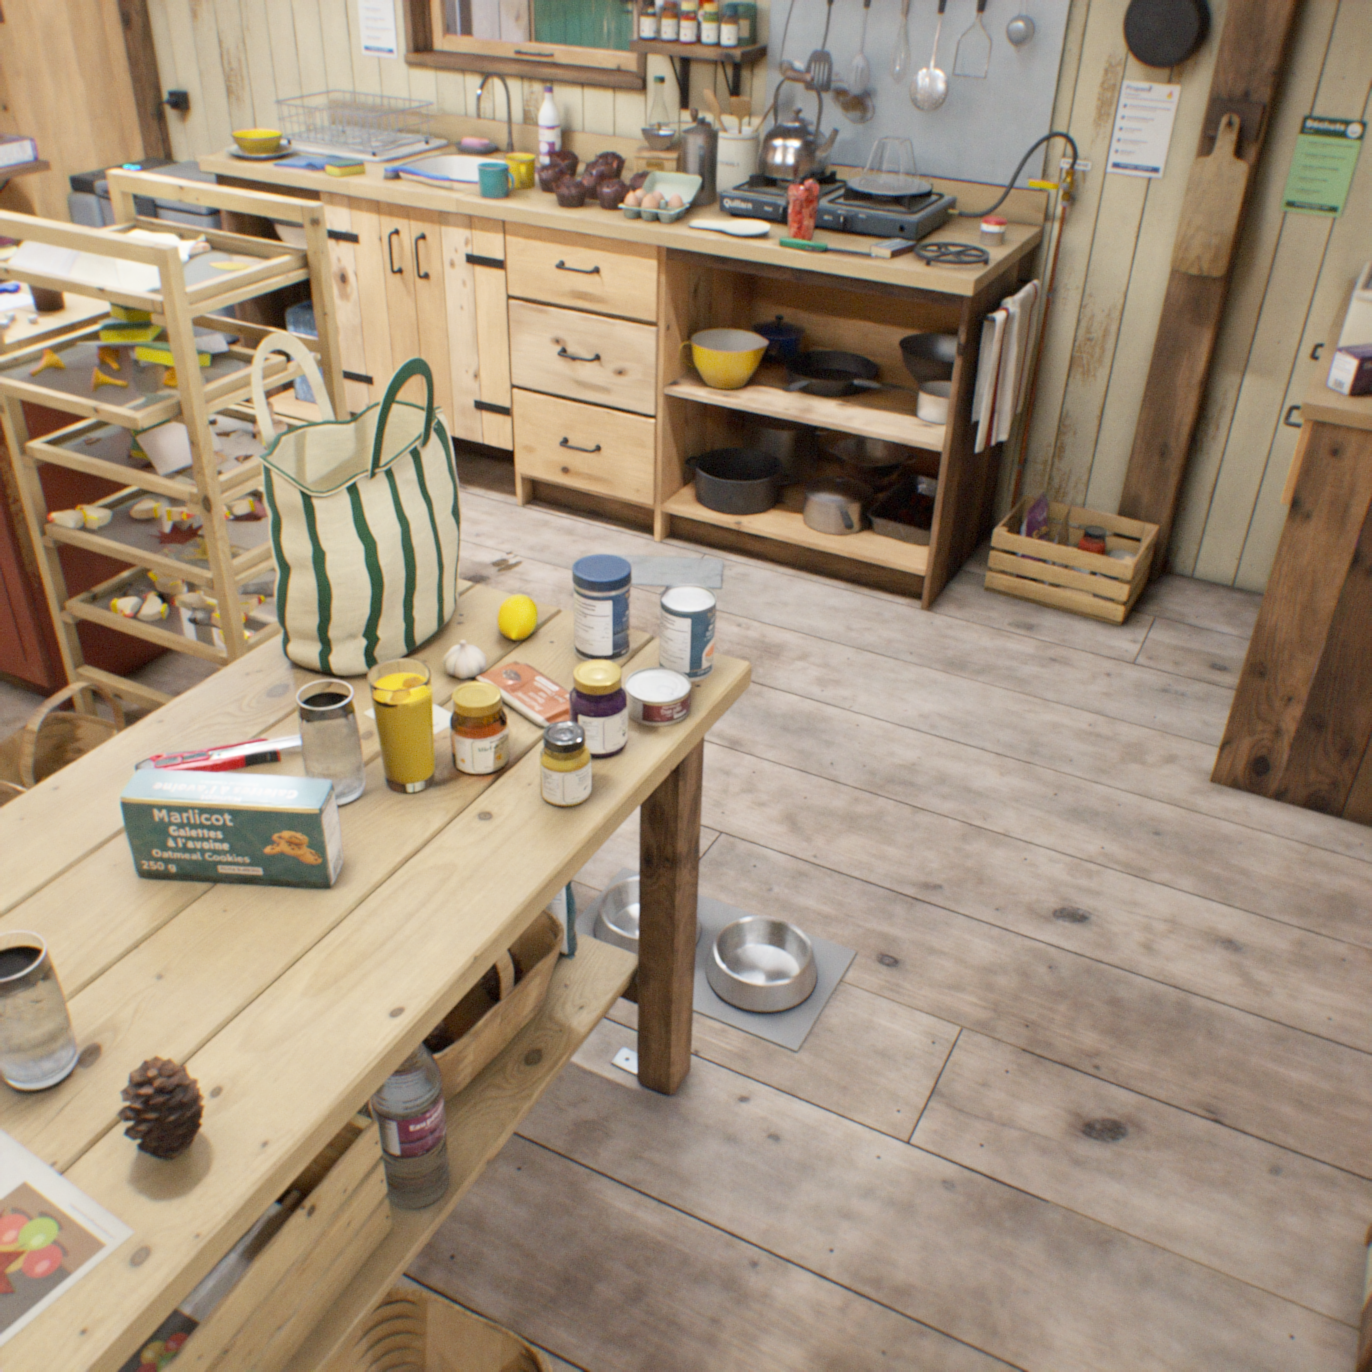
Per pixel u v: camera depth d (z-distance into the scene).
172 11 4.581
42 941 1.175
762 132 3.828
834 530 3.738
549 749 1.548
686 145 3.611
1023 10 3.359
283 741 1.659
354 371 4.166
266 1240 1.665
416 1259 1.950
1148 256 3.507
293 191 3.975
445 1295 1.905
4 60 4.245
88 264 2.473
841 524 3.727
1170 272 3.410
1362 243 3.268
